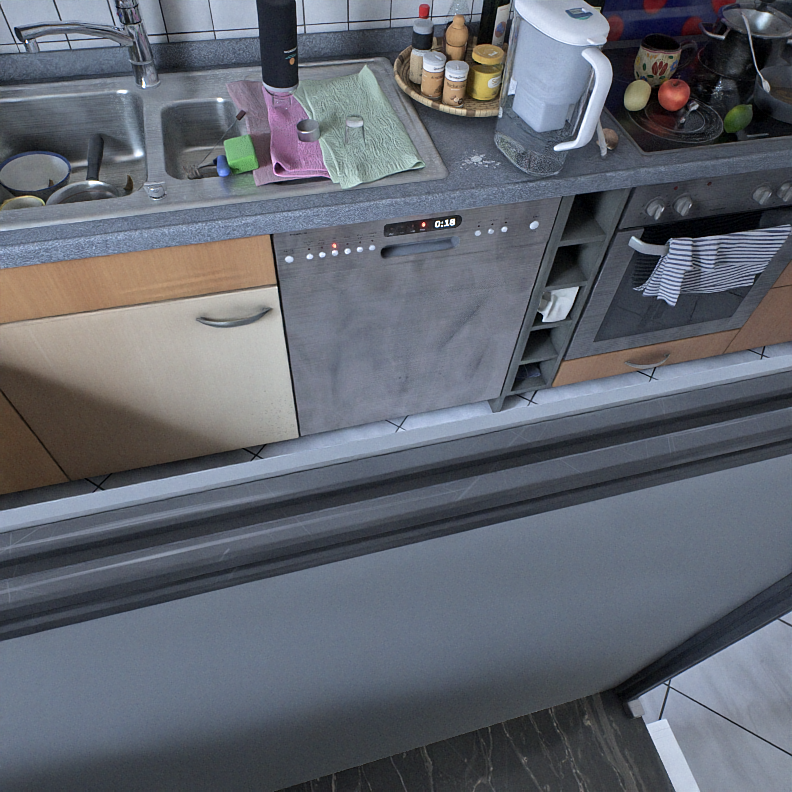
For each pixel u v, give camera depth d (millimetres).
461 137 1297
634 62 1432
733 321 1852
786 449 194
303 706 401
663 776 760
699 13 1617
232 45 1412
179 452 1640
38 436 1444
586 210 1467
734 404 187
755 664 1527
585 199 1476
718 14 1479
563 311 1626
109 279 1150
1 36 1294
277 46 1201
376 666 366
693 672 1509
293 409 1622
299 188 1157
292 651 297
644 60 1392
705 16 1624
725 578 433
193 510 156
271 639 273
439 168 1219
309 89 1364
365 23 1462
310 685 361
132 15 1226
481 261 1371
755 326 1912
